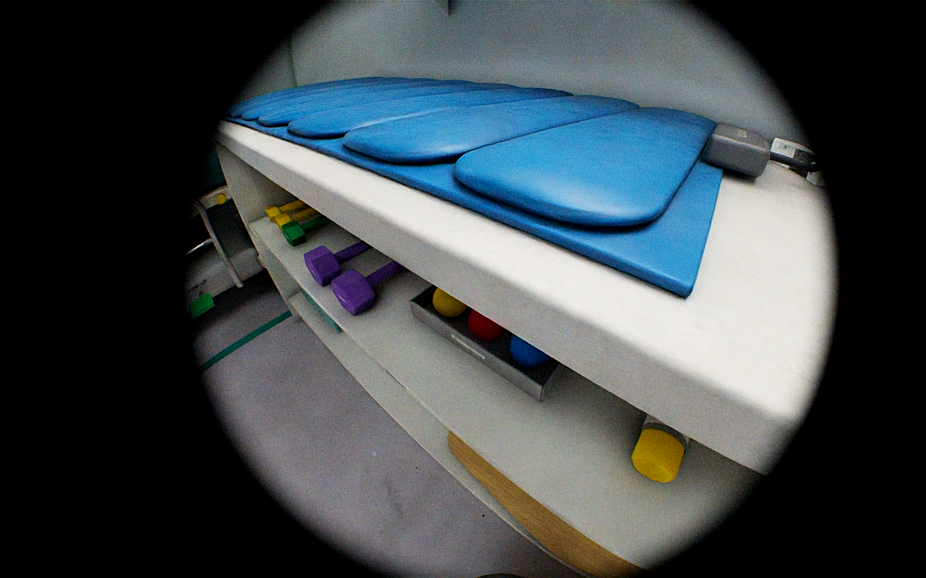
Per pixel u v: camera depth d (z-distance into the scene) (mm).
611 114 334
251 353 901
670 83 474
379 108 285
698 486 314
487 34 627
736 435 74
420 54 769
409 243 133
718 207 165
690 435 85
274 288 1169
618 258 106
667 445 311
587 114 316
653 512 294
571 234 117
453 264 119
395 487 644
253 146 248
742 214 160
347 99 358
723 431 76
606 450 354
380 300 551
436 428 658
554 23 533
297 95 465
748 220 154
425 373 433
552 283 101
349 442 717
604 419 388
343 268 623
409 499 626
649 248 111
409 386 414
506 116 257
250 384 810
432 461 701
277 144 245
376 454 701
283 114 290
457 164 155
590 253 111
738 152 203
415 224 129
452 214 138
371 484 643
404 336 486
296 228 665
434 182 154
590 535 279
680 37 424
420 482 659
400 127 208
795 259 123
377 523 575
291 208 802
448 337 478
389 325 503
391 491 635
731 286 104
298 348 940
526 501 534
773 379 71
